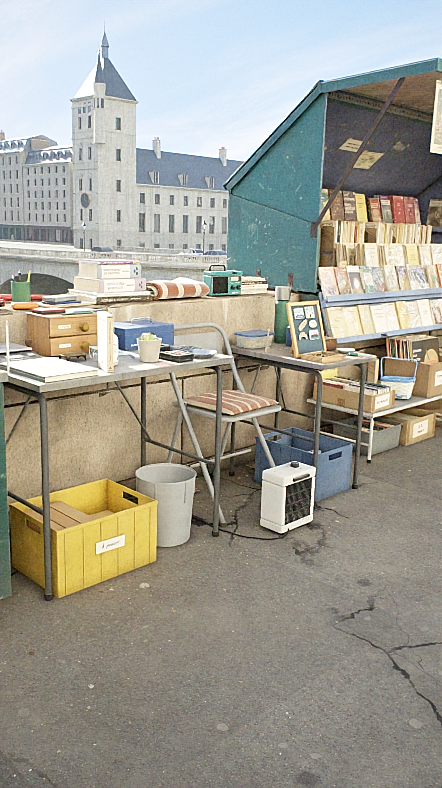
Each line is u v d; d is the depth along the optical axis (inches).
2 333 106.67
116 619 89.25
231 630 87.58
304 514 118.81
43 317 102.03
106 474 125.39
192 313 132.88
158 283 128.35
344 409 153.15
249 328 144.54
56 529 95.04
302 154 147.71
